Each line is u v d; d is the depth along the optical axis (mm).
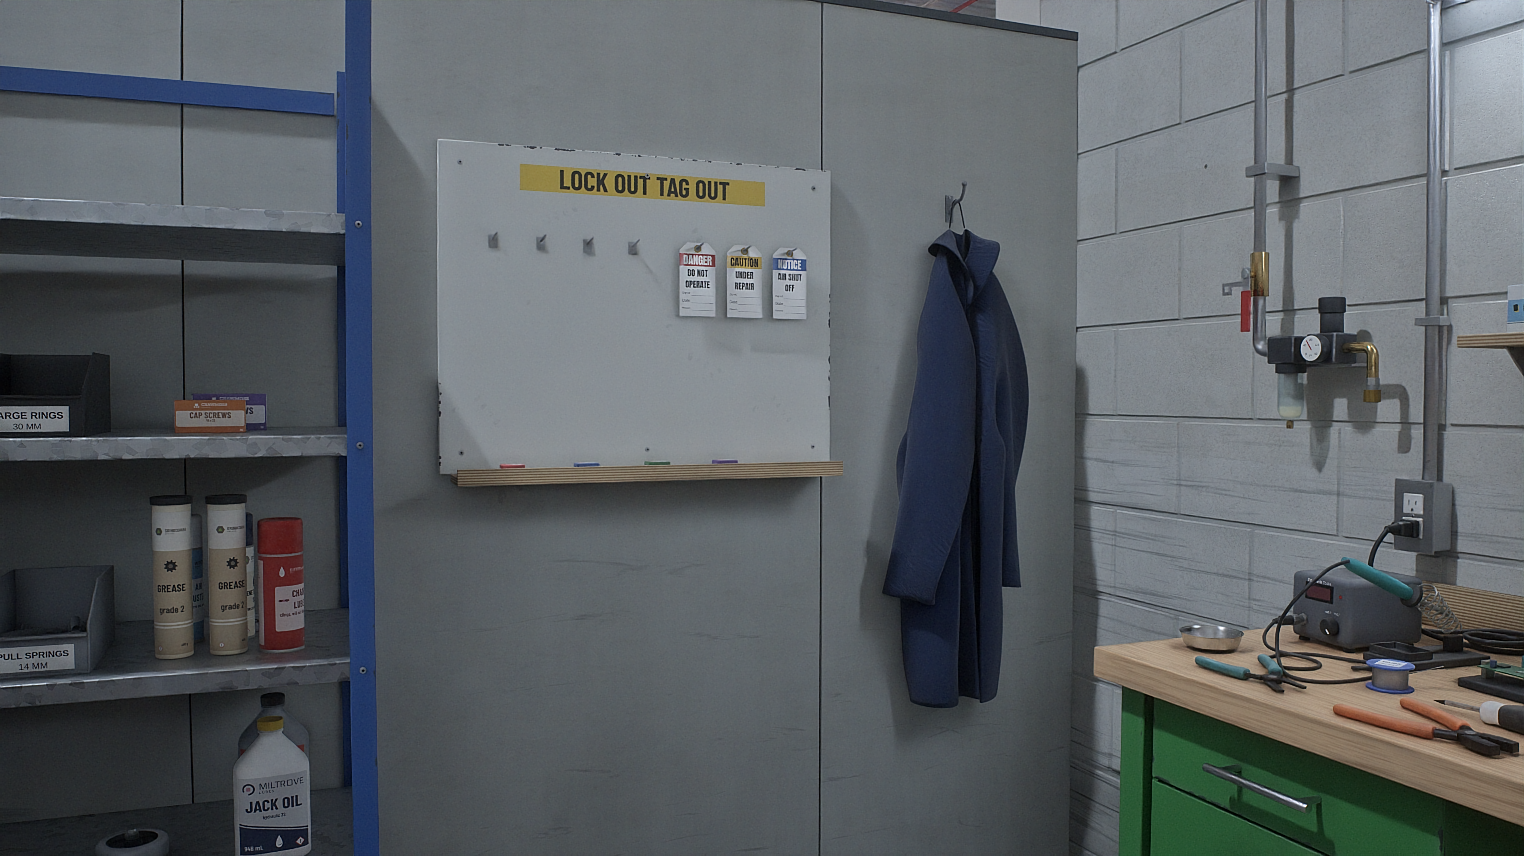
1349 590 1611
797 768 2433
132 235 1633
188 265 1956
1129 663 1599
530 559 2201
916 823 2550
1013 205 2597
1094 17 2595
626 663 2281
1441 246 1802
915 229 2502
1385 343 1903
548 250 2173
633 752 2292
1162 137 2397
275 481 2021
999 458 2427
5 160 1844
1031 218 2617
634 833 2298
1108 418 2580
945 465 2376
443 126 2113
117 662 1627
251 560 1799
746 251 2313
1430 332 1795
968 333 2448
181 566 1654
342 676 1652
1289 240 2089
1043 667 2669
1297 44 2063
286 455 1614
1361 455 1950
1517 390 1688
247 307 1994
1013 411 2595
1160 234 2407
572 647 2237
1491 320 1725
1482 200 1736
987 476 2422
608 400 2227
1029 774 2664
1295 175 2058
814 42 2396
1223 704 1433
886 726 2512
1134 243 2484
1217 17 2245
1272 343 2002
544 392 2179
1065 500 2678
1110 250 2558
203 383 1971
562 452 2196
